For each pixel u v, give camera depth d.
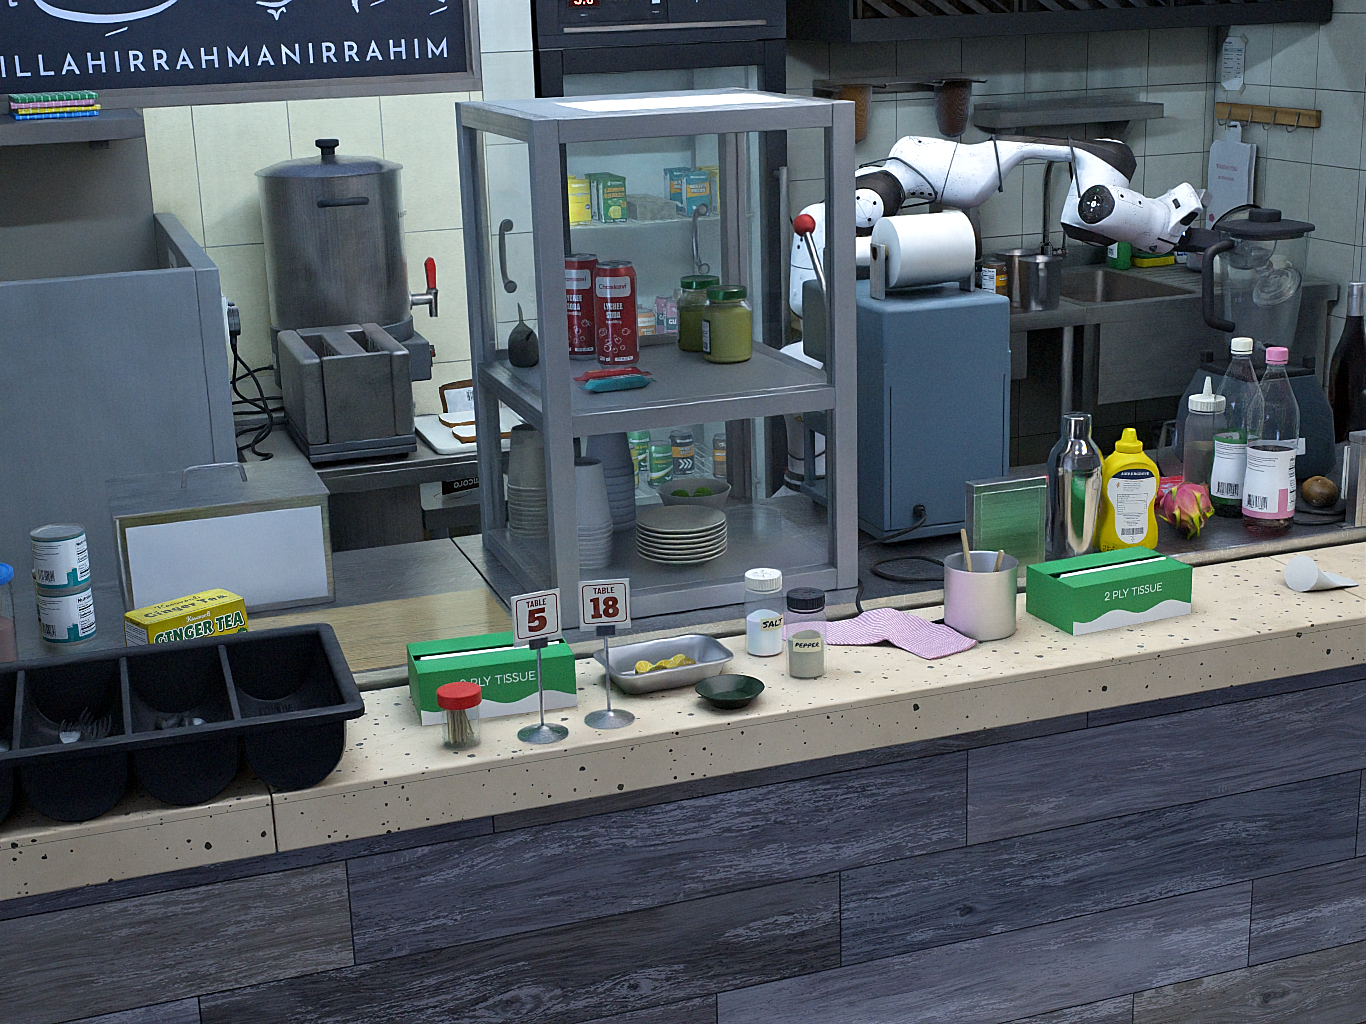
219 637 2.420
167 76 3.943
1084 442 2.834
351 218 3.774
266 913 2.369
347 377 3.430
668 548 2.759
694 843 2.550
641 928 2.555
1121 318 4.874
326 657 2.360
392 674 2.521
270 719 2.144
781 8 4.373
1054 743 2.706
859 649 2.590
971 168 3.302
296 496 2.736
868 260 3.102
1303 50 5.123
